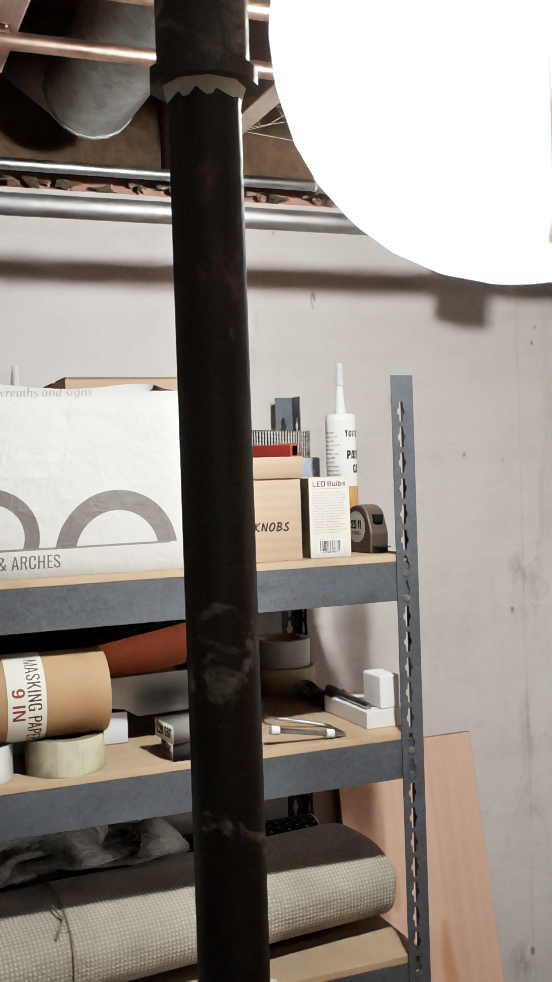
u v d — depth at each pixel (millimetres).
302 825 1947
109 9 1374
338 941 1671
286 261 2062
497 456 2241
